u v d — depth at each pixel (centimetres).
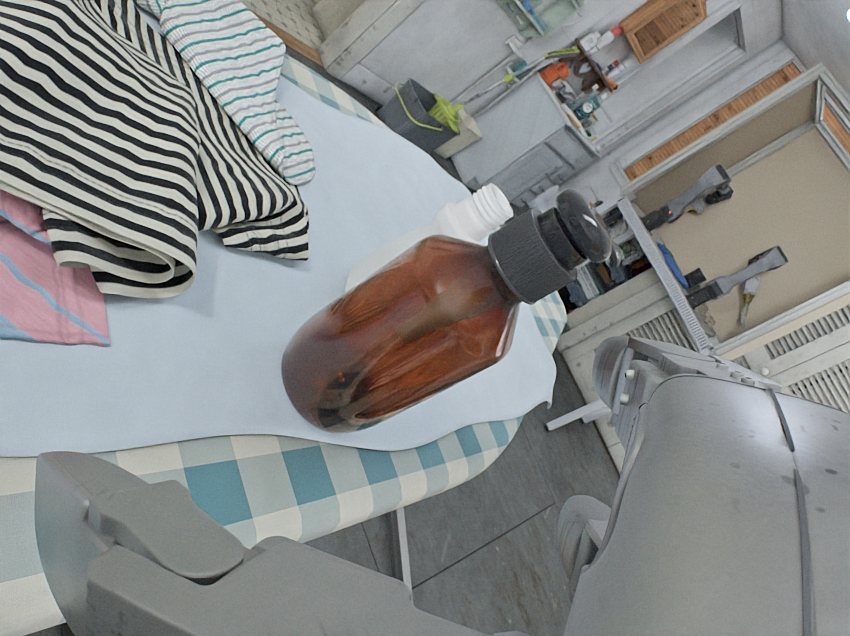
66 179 20.0
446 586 160.5
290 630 5.9
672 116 457.6
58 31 21.7
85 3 24.7
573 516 17.5
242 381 24.8
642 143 468.5
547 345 60.2
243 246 28.6
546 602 196.7
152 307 23.1
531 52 329.4
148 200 22.3
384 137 53.1
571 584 16.6
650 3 321.0
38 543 9.2
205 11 35.0
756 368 285.8
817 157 264.0
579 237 20.0
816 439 6.5
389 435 31.1
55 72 21.2
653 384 11.7
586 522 16.8
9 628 14.2
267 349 27.1
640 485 6.3
